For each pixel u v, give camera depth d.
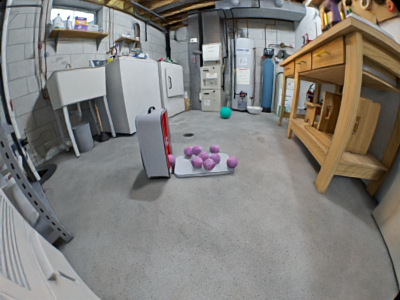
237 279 0.282
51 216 0.285
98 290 0.212
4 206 0.090
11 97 0.465
